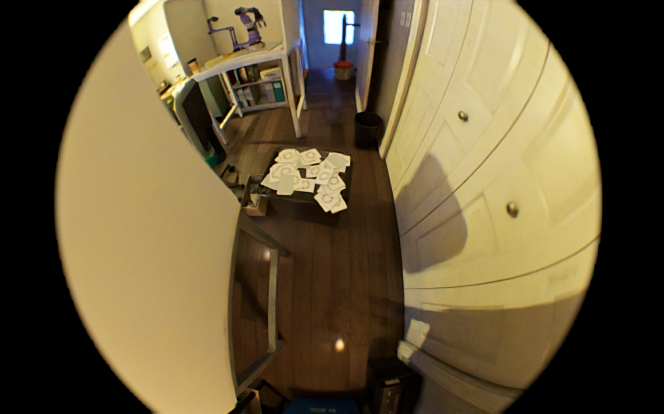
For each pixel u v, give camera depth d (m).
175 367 0.110
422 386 0.400
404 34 0.651
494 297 0.288
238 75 1.521
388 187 1.380
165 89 1.376
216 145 0.951
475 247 0.430
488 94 0.298
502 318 0.225
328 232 1.216
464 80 0.389
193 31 0.625
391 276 1.057
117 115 0.077
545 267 0.135
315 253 1.148
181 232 0.249
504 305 0.235
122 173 0.112
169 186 0.220
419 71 0.685
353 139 1.647
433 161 0.722
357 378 0.715
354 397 0.626
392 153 1.308
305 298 1.006
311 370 0.757
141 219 0.153
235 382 0.268
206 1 0.451
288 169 0.956
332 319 0.938
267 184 0.921
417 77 0.725
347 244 1.173
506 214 0.301
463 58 0.338
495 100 0.279
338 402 0.579
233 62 0.865
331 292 1.023
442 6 0.256
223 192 0.412
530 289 0.160
